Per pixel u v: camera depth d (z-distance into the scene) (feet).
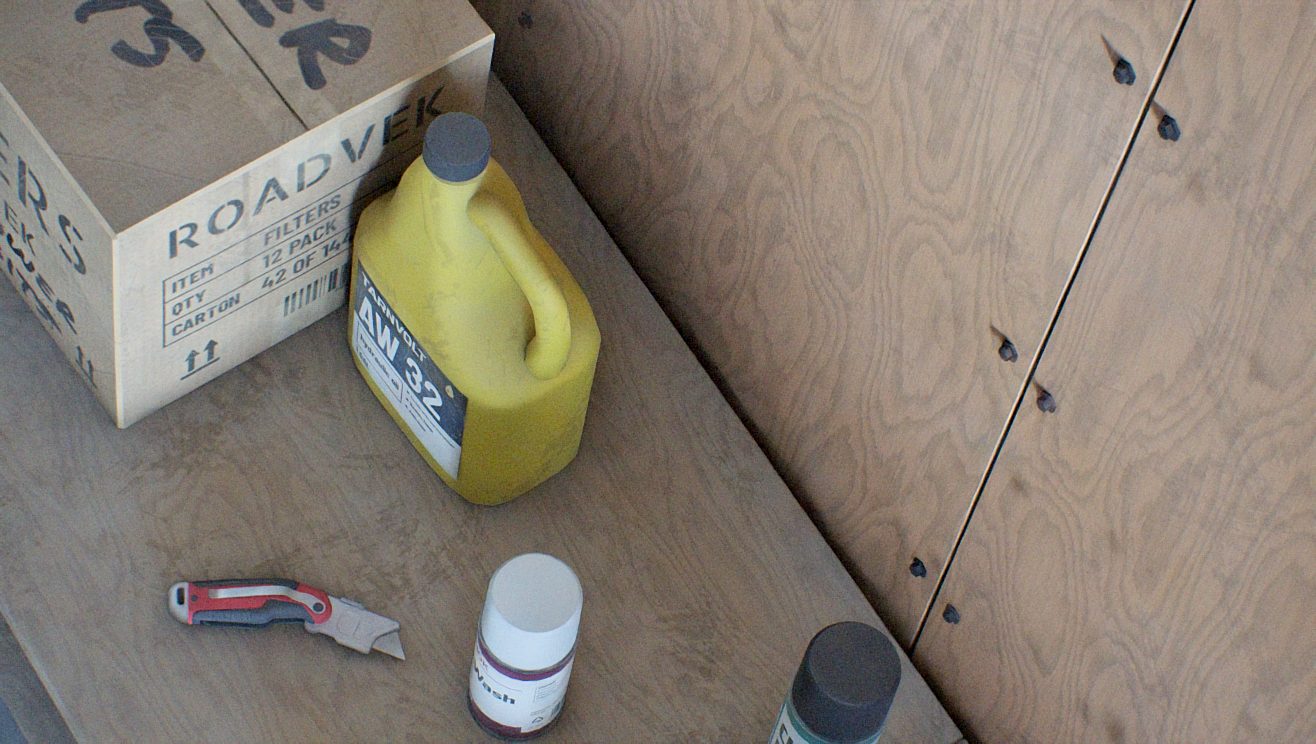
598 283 8.212
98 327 7.565
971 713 7.750
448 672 7.668
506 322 7.444
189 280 7.479
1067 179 6.286
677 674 7.731
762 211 7.541
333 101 7.362
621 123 8.023
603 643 7.747
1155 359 6.294
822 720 7.024
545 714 7.519
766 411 8.022
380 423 7.957
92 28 7.390
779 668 7.768
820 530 8.053
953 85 6.511
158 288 7.424
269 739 7.539
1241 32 5.571
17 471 7.789
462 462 7.728
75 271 7.485
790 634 7.813
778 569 7.891
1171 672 6.793
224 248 7.460
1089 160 6.185
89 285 7.454
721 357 8.118
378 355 7.798
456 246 7.331
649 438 8.021
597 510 7.912
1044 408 6.723
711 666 7.750
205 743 7.517
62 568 7.683
